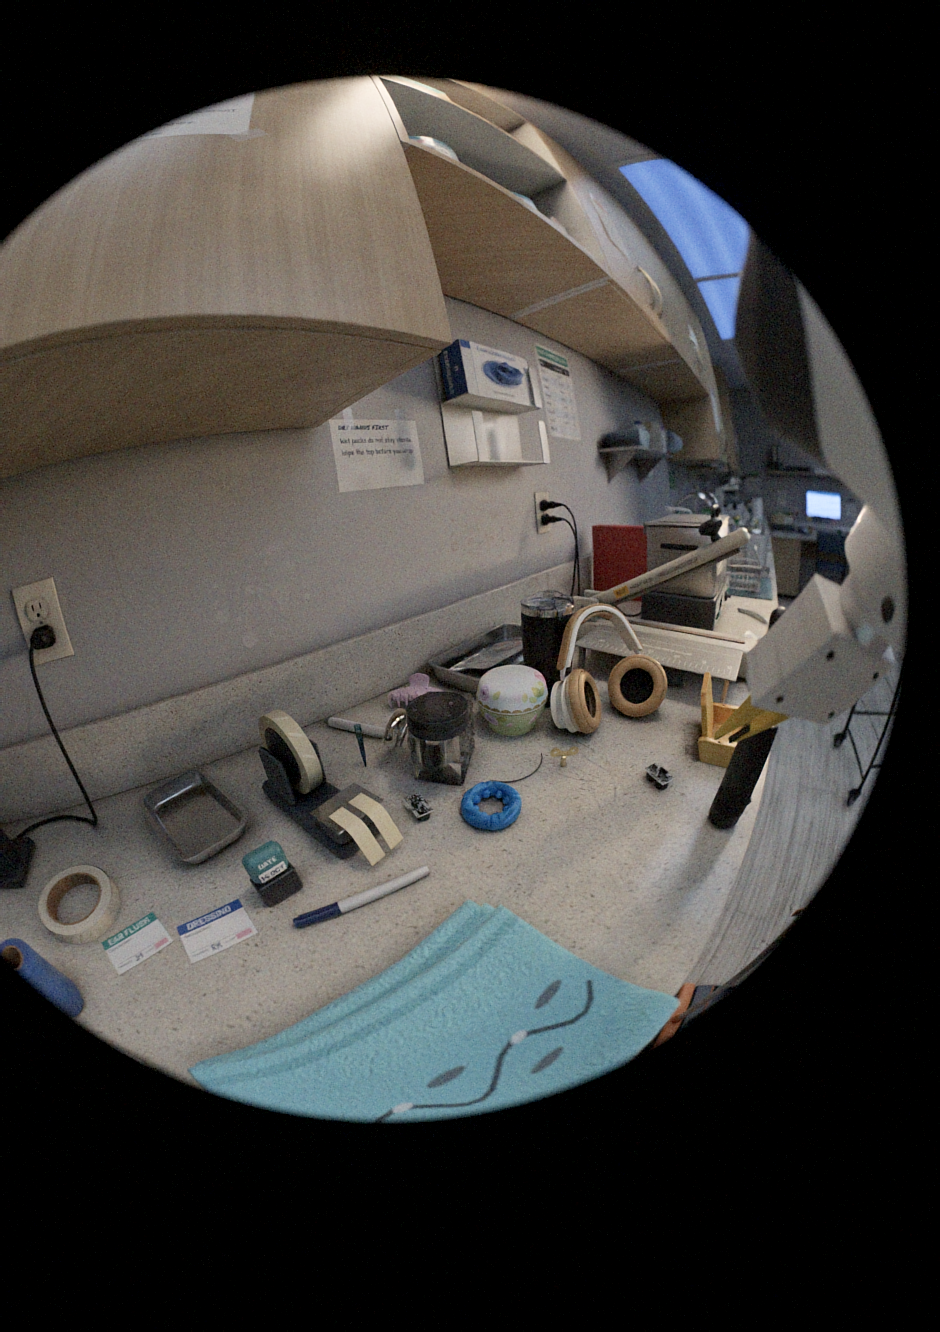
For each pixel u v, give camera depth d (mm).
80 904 231
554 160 427
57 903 218
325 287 226
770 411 73
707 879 193
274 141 157
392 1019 148
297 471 570
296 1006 170
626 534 947
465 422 752
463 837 343
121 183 107
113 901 239
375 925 251
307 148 176
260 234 188
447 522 760
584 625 731
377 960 215
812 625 120
